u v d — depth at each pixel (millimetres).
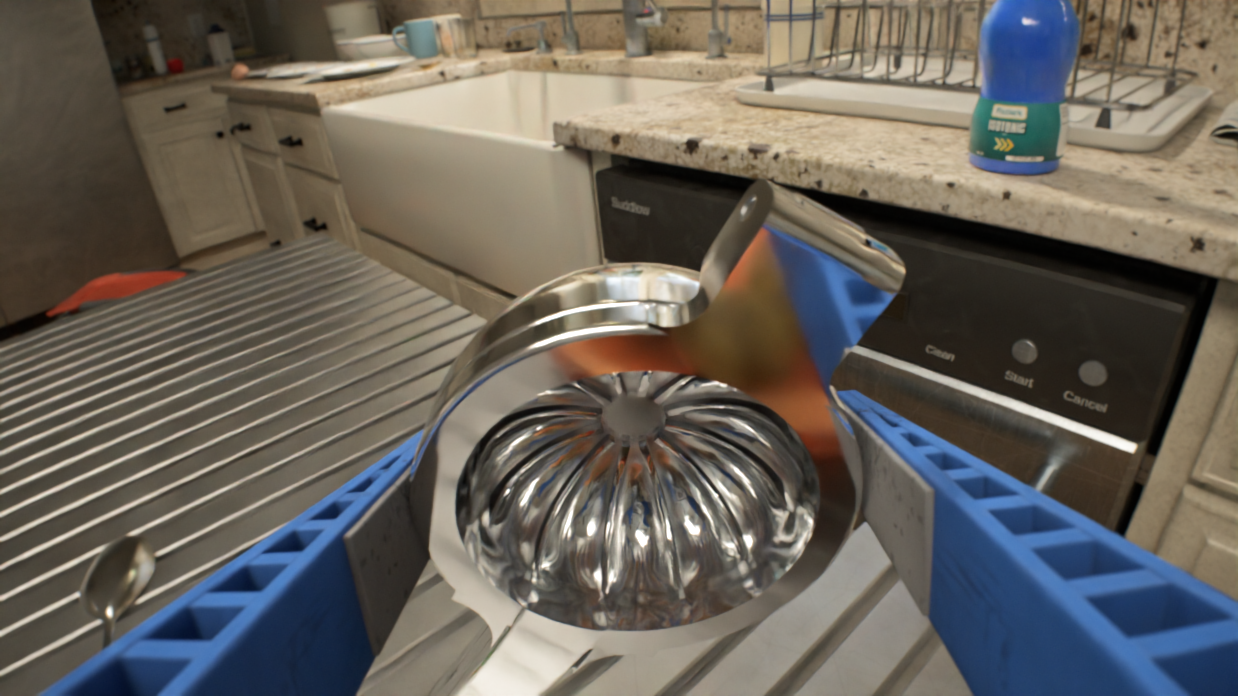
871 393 621
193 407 607
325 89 1370
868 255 90
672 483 145
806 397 101
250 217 3198
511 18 1765
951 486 85
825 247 88
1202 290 438
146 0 3025
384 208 1285
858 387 629
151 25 2780
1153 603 59
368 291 815
